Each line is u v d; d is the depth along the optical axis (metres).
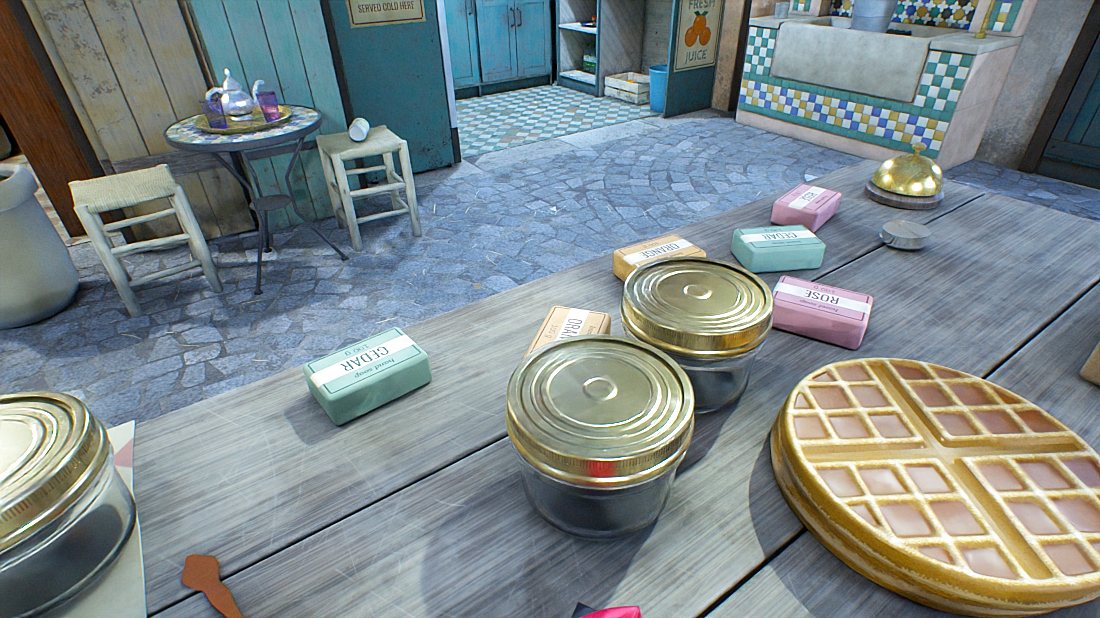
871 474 0.316
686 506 0.345
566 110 4.096
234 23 2.043
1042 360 0.457
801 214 0.643
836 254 0.609
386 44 2.634
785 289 0.496
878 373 0.391
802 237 0.580
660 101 3.975
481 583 0.305
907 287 0.551
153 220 2.239
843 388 0.373
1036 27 2.762
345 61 2.566
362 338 1.822
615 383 0.316
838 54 3.093
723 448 0.383
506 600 0.297
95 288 2.090
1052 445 0.335
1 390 1.630
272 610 0.294
